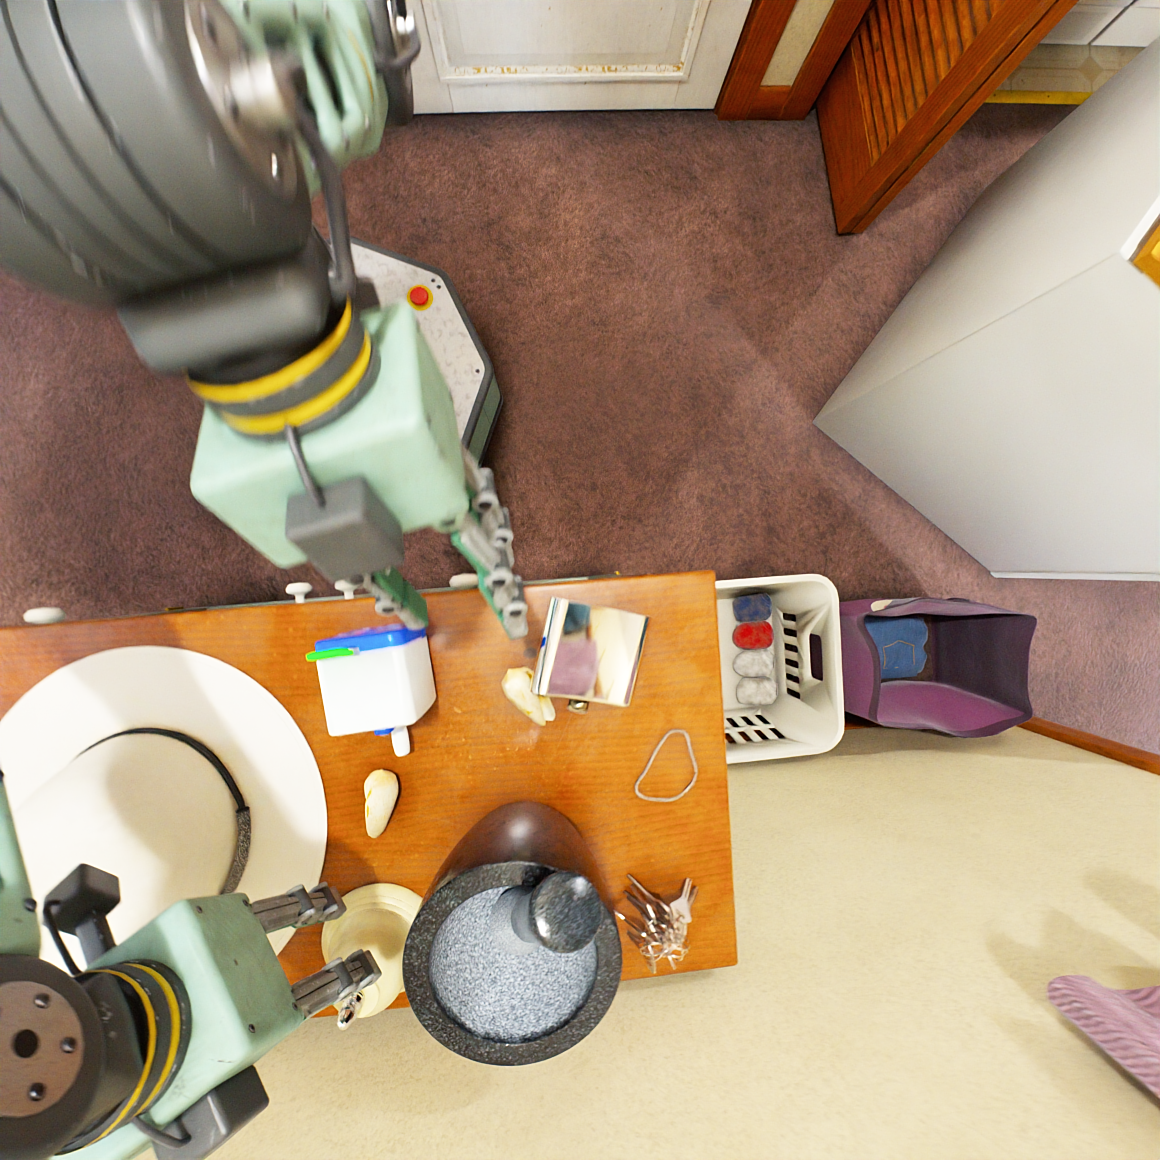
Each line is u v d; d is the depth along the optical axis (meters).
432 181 1.262
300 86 0.176
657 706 0.528
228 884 0.490
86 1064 0.188
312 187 0.192
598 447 1.324
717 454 1.347
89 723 0.483
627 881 0.534
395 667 0.417
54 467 1.229
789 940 0.619
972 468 1.104
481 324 1.288
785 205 1.329
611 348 1.314
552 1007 0.400
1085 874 0.687
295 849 0.504
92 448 1.233
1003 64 0.862
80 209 0.127
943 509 1.307
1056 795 0.901
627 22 1.061
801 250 1.337
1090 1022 0.425
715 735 0.534
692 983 0.567
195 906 0.270
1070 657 1.449
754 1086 0.448
